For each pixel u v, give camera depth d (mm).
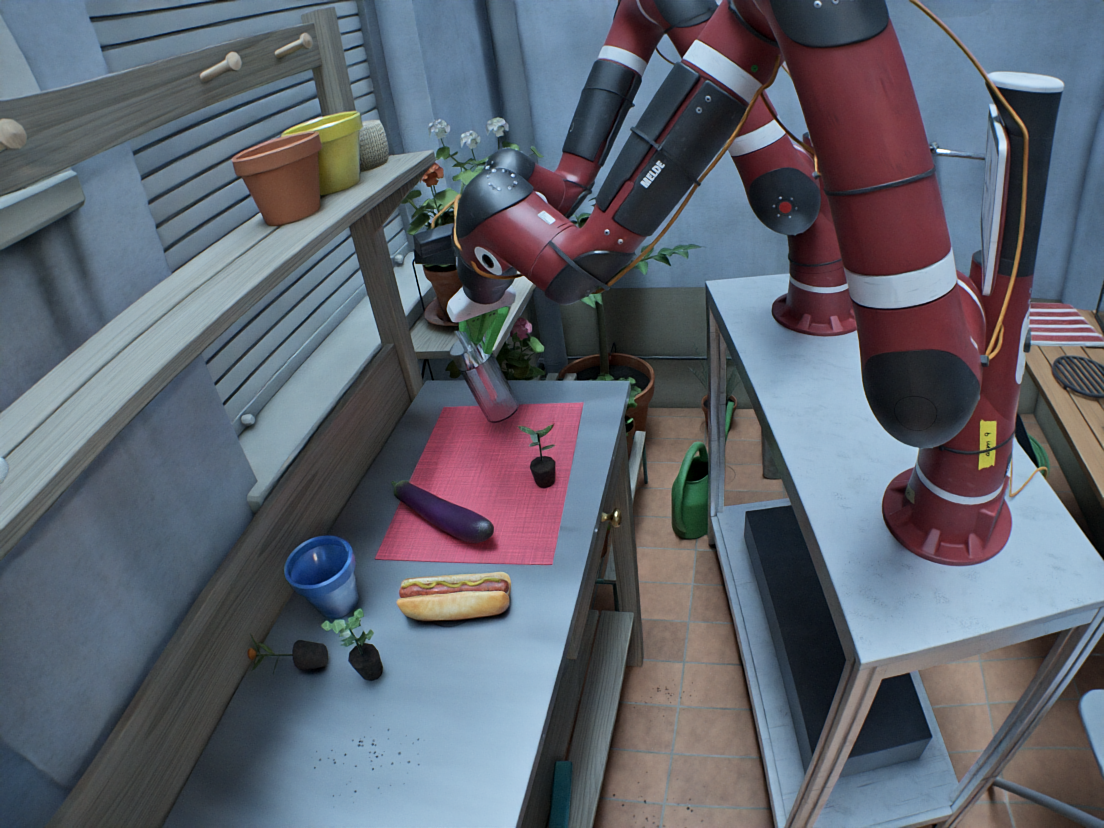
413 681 799
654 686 1688
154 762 651
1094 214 1731
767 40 582
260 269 680
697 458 2121
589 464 1108
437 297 1475
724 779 1432
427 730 738
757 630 1609
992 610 730
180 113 698
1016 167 565
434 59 1590
